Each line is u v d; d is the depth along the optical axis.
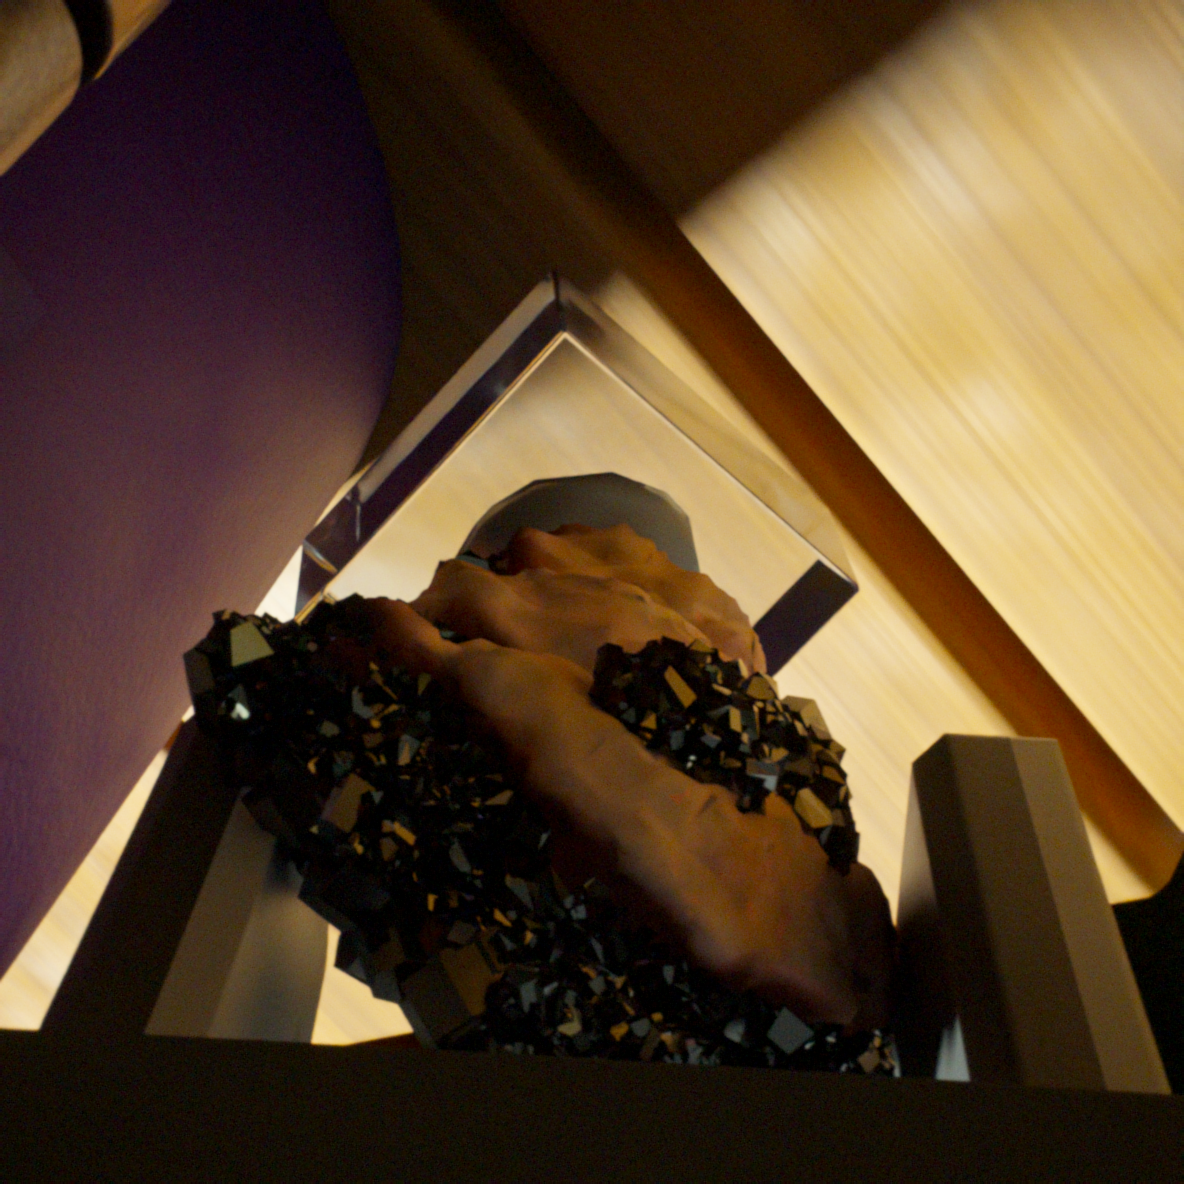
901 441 0.294
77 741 0.273
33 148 0.256
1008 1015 0.140
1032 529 0.293
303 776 0.153
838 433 0.309
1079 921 0.150
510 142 0.292
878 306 0.282
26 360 0.254
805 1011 0.162
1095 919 0.150
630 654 0.167
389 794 0.153
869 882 0.173
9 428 0.253
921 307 0.279
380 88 0.295
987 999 0.142
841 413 0.295
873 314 0.283
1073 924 0.150
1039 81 0.252
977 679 0.316
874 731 0.330
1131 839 0.325
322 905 0.152
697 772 0.160
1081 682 0.306
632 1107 0.110
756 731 0.164
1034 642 0.306
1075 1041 0.137
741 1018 0.161
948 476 0.294
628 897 0.155
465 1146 0.108
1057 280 0.268
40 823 0.272
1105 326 0.269
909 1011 0.168
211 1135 0.108
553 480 0.211
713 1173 0.107
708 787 0.161
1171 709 0.302
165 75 0.270
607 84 0.278
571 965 0.151
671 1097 0.111
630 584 0.183
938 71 0.257
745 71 0.268
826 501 0.308
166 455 0.274
